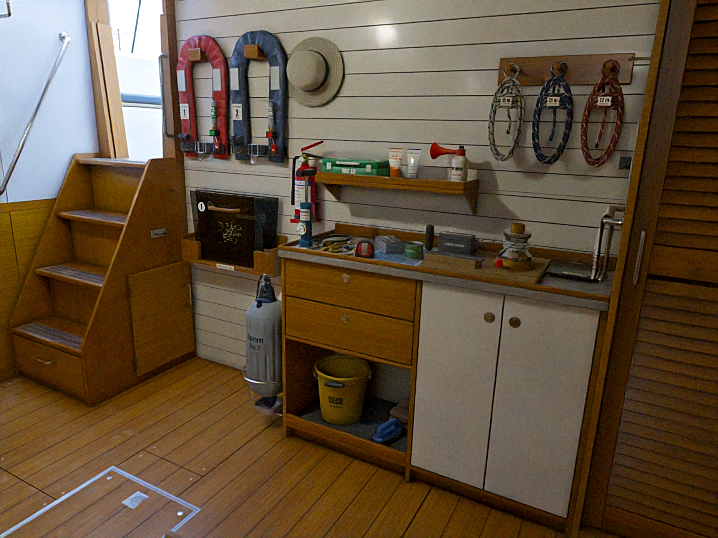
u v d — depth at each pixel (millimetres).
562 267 1824
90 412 2459
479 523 1825
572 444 1671
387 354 1938
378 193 2271
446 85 2025
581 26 1761
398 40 2077
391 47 2097
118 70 3983
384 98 2160
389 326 1906
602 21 1729
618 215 1835
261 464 2113
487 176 2026
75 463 2085
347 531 1771
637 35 1695
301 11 2256
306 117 2362
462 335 1773
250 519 1813
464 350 1782
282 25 2316
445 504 1914
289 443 2260
